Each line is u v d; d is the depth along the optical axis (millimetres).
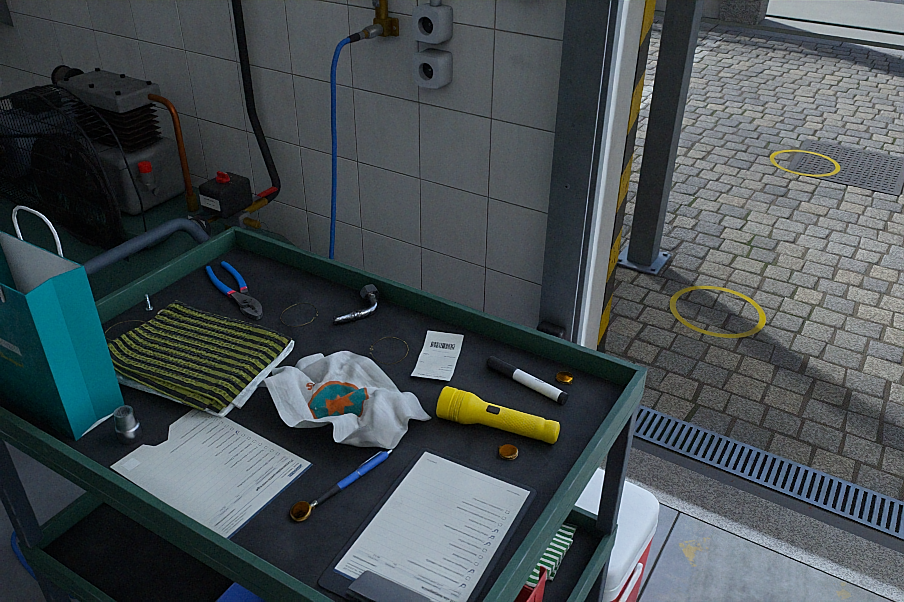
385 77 1898
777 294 2959
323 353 1195
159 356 1140
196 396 1075
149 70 2345
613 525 1274
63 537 1307
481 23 1694
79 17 2400
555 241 1769
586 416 1083
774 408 2414
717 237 3331
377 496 956
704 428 2330
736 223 3428
